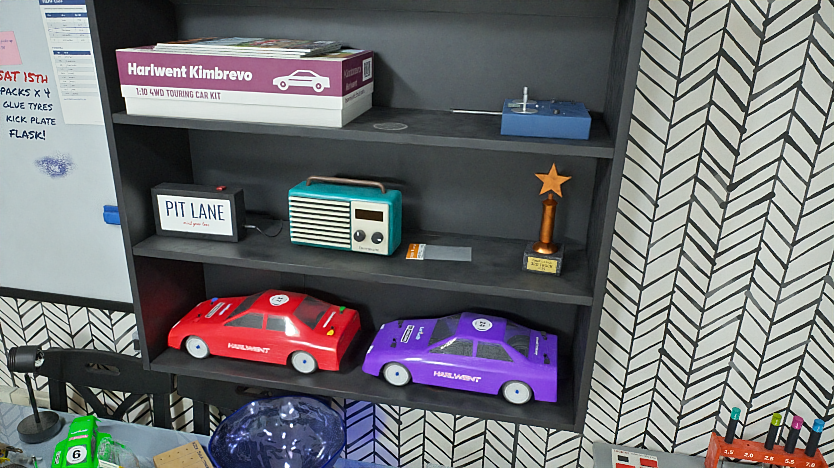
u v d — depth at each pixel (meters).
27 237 1.669
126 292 1.668
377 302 1.530
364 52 1.239
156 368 1.406
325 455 1.476
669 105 1.242
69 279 1.691
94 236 1.623
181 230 1.351
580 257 1.309
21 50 1.473
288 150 1.434
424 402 1.296
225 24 1.358
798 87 1.185
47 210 1.624
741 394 1.432
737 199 1.280
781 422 1.437
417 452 1.680
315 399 1.540
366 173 1.416
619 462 1.468
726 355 1.406
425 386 1.349
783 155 1.233
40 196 1.612
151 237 1.352
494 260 1.282
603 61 1.231
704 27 1.181
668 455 1.496
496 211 1.386
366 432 1.690
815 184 1.240
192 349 1.422
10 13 1.445
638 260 1.368
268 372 1.383
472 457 1.649
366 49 1.316
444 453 1.663
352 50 1.275
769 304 1.345
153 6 1.294
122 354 1.687
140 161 1.301
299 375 1.375
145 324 1.373
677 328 1.406
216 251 1.289
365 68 1.249
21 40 1.464
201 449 1.551
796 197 1.256
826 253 1.283
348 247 1.280
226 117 1.168
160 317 1.428
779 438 1.452
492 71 1.280
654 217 1.327
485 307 1.476
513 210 1.377
